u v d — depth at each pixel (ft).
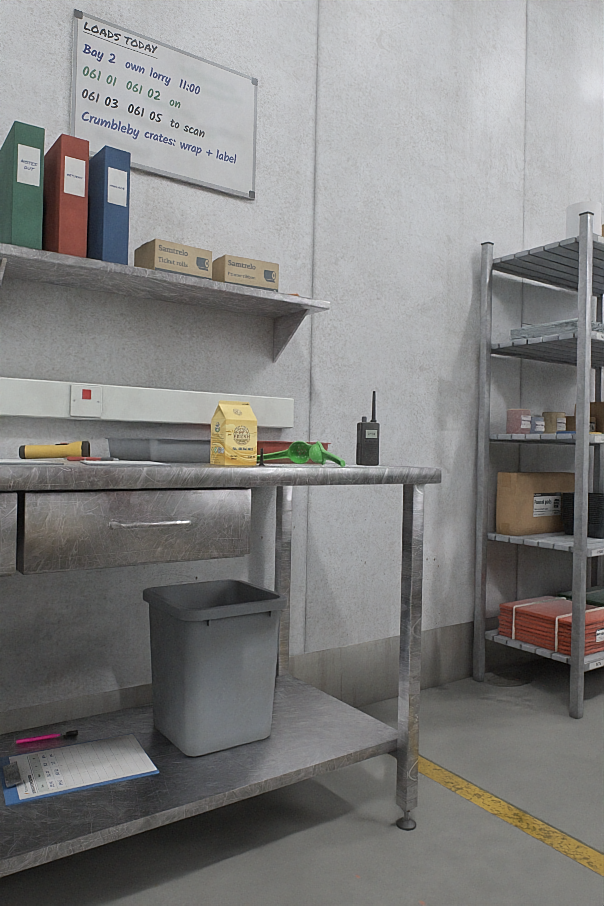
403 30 8.456
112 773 4.861
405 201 8.503
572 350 9.120
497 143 9.524
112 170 5.572
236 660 5.316
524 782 6.333
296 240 7.544
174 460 5.376
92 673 6.264
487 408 9.129
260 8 7.239
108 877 4.800
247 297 6.375
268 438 7.358
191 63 6.724
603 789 6.221
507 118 9.647
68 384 5.950
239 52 7.096
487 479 9.144
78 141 5.412
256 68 7.219
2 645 5.807
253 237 7.221
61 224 5.341
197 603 6.051
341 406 7.940
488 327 9.125
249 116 7.119
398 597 8.504
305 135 7.600
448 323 8.977
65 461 4.976
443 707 8.177
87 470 3.853
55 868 4.887
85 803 4.467
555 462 10.389
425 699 8.432
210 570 6.965
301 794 6.036
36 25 5.909
